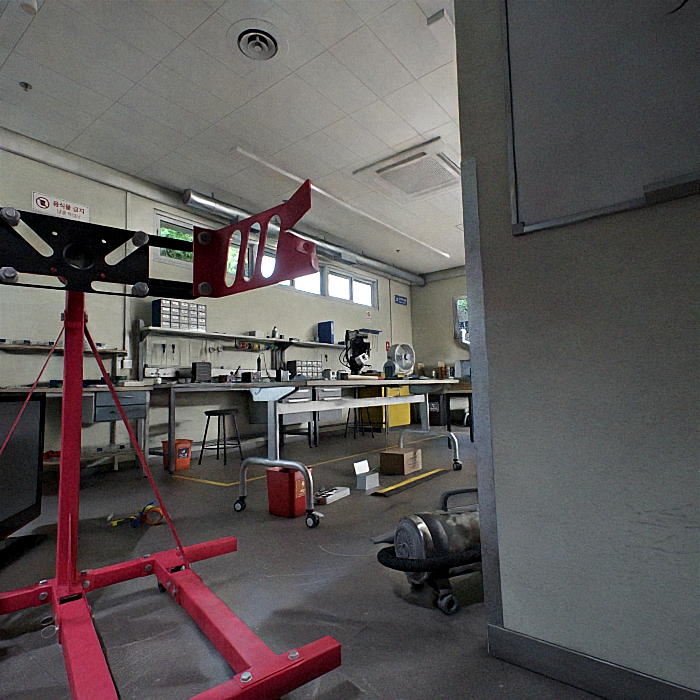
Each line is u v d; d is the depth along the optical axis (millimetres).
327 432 6213
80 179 3907
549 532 1041
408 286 8401
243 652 922
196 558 1544
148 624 1303
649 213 954
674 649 892
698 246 900
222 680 1041
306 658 898
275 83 3053
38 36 2630
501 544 1107
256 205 5018
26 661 1151
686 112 913
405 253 6974
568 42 1061
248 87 3084
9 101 3191
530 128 1103
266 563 1722
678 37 929
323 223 5614
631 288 966
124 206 4193
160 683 1040
